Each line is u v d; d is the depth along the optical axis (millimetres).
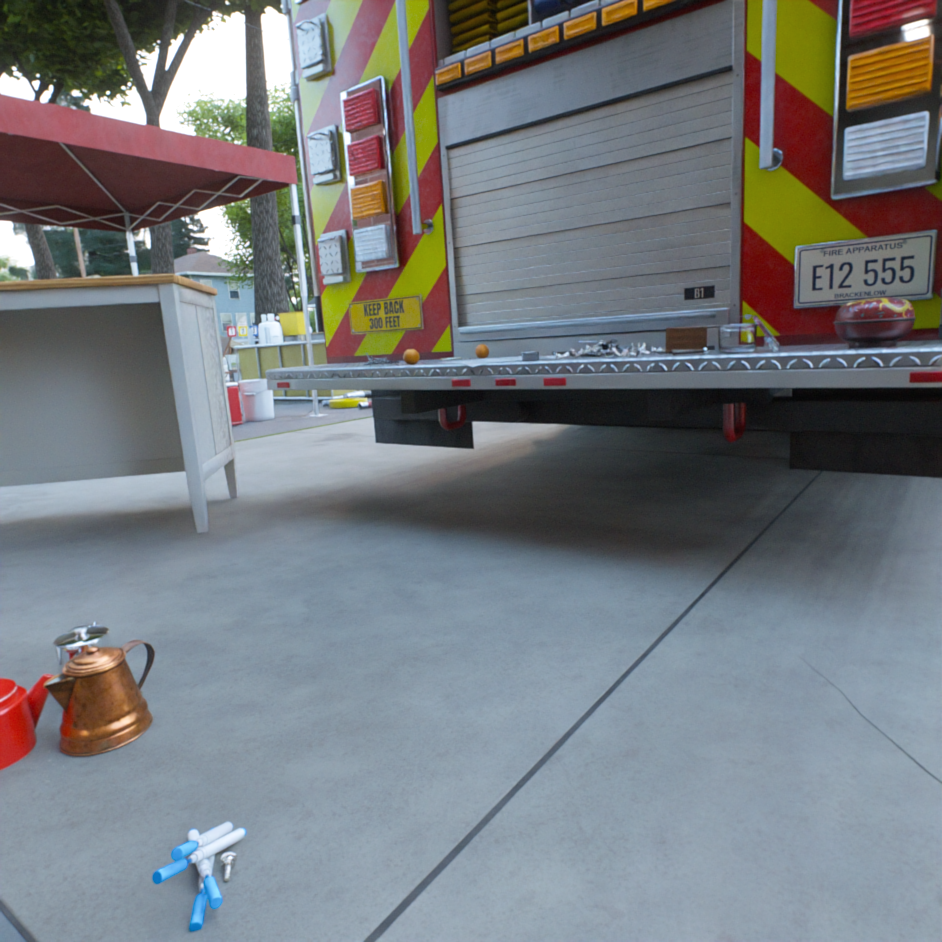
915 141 1546
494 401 2620
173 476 3583
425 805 927
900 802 877
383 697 1216
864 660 1241
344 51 2568
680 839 837
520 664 1307
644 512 2321
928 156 1553
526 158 2205
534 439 4073
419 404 2212
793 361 1446
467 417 2714
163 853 868
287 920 755
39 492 3369
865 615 1425
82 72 18654
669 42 1873
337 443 4419
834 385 1408
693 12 1822
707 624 1429
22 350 2484
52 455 2565
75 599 1818
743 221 1846
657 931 712
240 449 4422
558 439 4016
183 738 1126
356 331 2806
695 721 1084
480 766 1004
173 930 751
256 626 1565
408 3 2356
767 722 1069
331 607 1651
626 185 2031
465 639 1430
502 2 2335
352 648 1421
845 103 1628
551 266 2239
